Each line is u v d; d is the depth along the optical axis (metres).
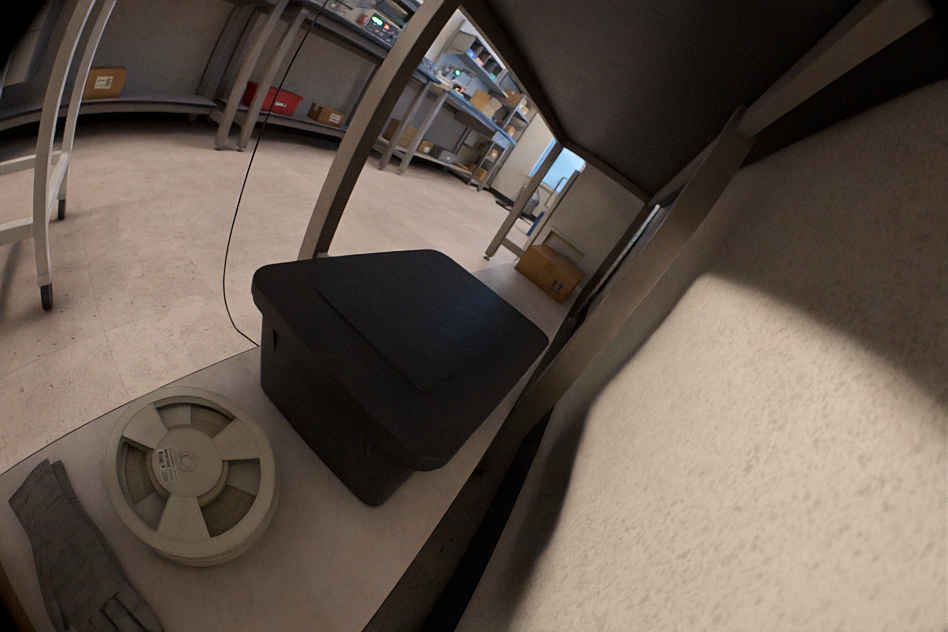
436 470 0.424
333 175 0.624
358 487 0.316
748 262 0.331
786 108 0.223
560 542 0.319
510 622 0.259
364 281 0.381
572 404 0.744
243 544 0.202
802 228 0.235
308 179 1.552
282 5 0.882
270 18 0.897
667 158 0.877
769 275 0.266
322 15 1.111
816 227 0.209
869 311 0.114
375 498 0.315
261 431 0.285
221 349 0.563
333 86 2.168
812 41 0.130
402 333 0.344
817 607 0.058
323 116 2.001
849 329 0.129
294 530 0.261
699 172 0.408
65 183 0.323
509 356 0.438
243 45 1.199
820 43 0.117
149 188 0.717
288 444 0.329
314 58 1.801
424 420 0.270
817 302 0.173
